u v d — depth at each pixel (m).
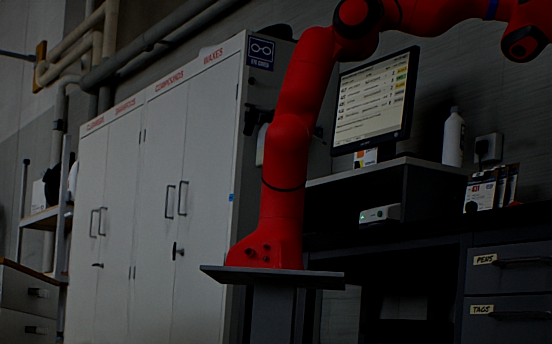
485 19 2.118
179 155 3.819
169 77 3.973
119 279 4.330
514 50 2.016
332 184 2.870
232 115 3.416
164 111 3.995
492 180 2.437
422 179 2.537
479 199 2.467
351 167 3.444
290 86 2.149
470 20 2.919
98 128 4.758
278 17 4.022
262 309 2.144
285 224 2.134
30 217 5.667
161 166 3.980
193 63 3.761
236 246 2.164
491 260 1.975
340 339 3.426
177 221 3.788
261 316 2.144
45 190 5.599
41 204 5.728
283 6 3.990
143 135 4.193
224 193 3.427
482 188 2.465
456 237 2.110
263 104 3.414
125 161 4.373
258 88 3.403
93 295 4.638
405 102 2.712
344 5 2.068
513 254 1.920
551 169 2.577
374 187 2.867
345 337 3.399
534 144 2.641
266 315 2.141
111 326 4.379
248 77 3.384
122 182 4.389
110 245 4.472
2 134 8.430
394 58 2.782
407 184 2.514
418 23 2.082
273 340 2.135
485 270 1.989
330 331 3.488
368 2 2.058
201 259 3.561
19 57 7.360
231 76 3.446
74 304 4.896
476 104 2.867
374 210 2.626
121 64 5.300
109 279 4.450
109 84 5.778
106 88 5.770
